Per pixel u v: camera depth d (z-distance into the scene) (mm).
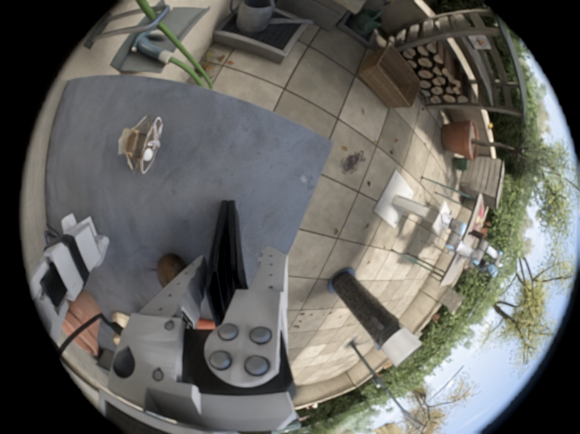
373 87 997
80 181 89
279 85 842
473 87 783
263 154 184
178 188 160
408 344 760
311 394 2588
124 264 151
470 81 729
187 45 390
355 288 1333
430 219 1101
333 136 1077
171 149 143
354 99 1029
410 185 1531
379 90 988
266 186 198
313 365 2305
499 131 1160
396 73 973
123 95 89
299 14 626
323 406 2567
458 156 1847
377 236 1571
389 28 777
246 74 749
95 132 84
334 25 741
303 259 1331
